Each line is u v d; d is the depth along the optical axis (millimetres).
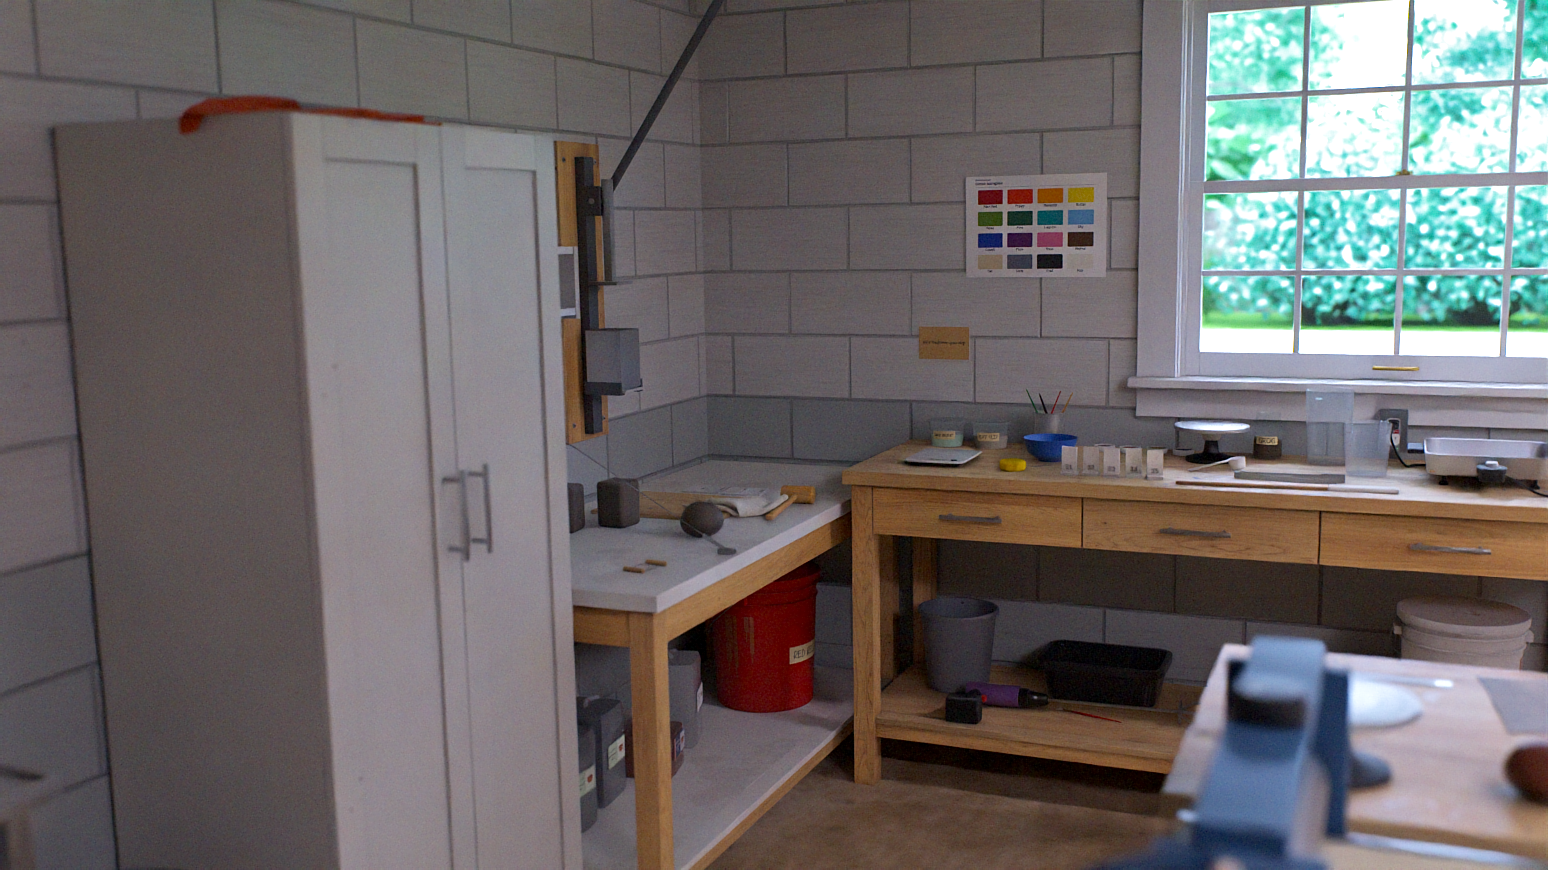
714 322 4731
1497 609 3632
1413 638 3606
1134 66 4096
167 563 2453
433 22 3367
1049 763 4197
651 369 4420
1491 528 3332
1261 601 4164
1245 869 1104
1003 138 4272
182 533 2430
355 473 2405
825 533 3974
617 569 3257
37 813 2460
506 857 2869
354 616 2417
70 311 2480
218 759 2470
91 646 2548
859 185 4469
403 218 2493
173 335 2376
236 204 2285
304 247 2260
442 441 2608
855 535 3965
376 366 2443
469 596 2704
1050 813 3840
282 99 2437
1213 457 3935
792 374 4647
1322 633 4109
